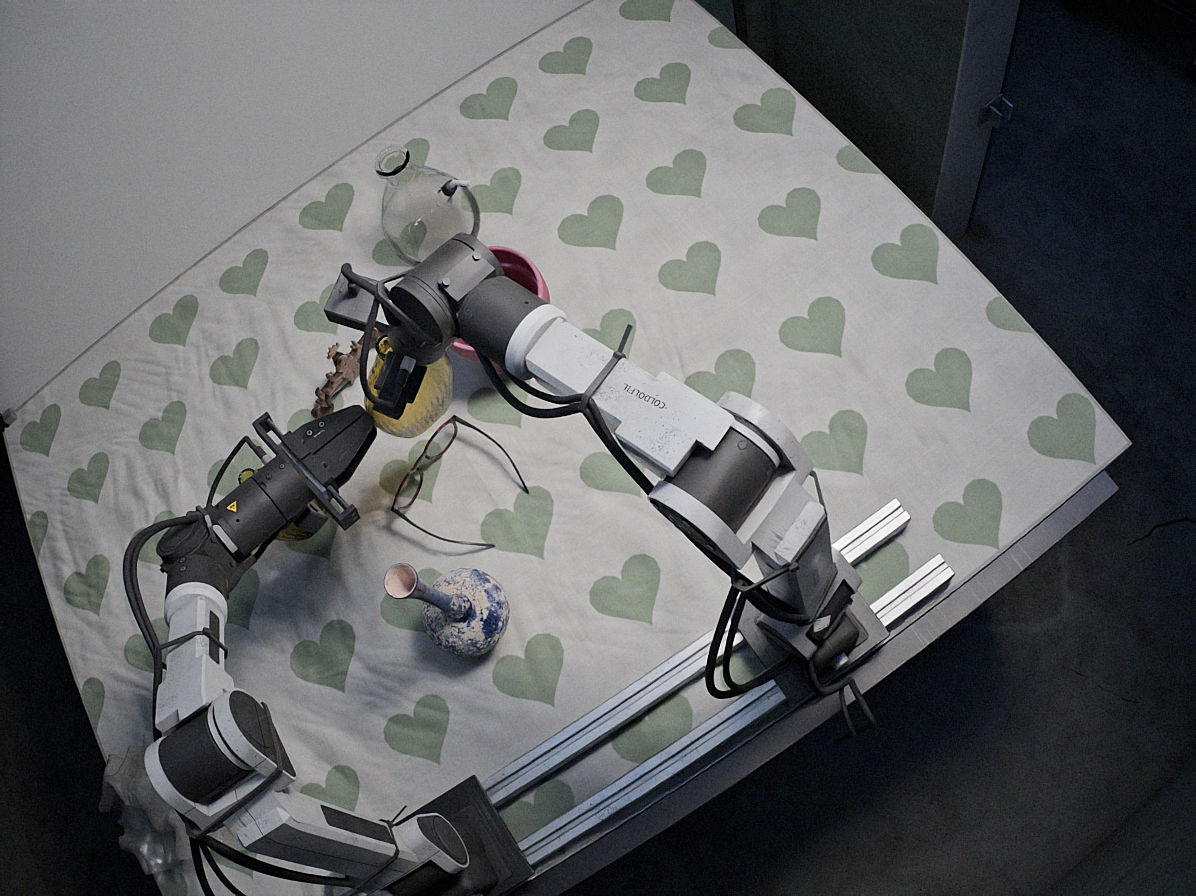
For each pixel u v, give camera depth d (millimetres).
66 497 1266
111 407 1304
